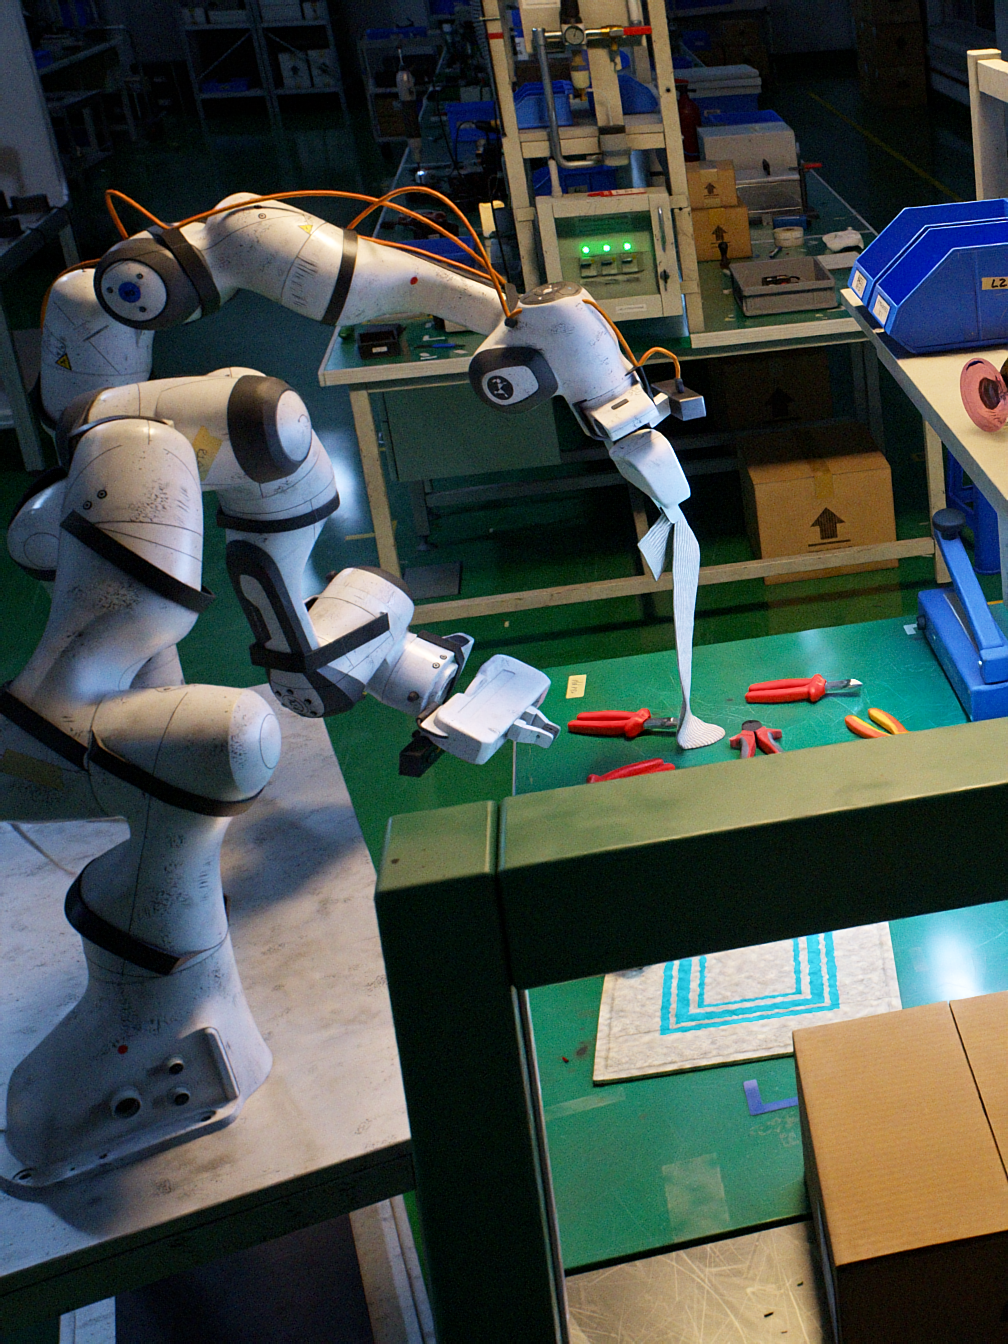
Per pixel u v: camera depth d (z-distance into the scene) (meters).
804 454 5.527
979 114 2.669
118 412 1.861
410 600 2.252
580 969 1.141
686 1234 1.637
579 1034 1.922
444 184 7.440
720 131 6.569
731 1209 1.662
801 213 6.310
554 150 4.583
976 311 2.344
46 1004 2.009
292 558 2.067
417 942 1.113
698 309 4.821
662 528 2.415
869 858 1.164
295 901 2.163
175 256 2.238
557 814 1.173
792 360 6.547
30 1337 2.805
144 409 1.860
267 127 16.460
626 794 1.192
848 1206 1.442
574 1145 1.759
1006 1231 1.409
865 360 5.993
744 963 2.011
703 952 1.157
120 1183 1.728
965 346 2.350
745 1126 1.765
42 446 7.219
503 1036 1.143
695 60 11.844
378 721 4.674
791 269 5.293
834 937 2.048
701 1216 1.657
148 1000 1.764
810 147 13.876
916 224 2.611
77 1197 1.717
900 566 5.470
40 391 2.350
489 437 5.349
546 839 1.144
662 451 2.303
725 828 1.142
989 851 1.182
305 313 2.302
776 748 2.465
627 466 2.395
